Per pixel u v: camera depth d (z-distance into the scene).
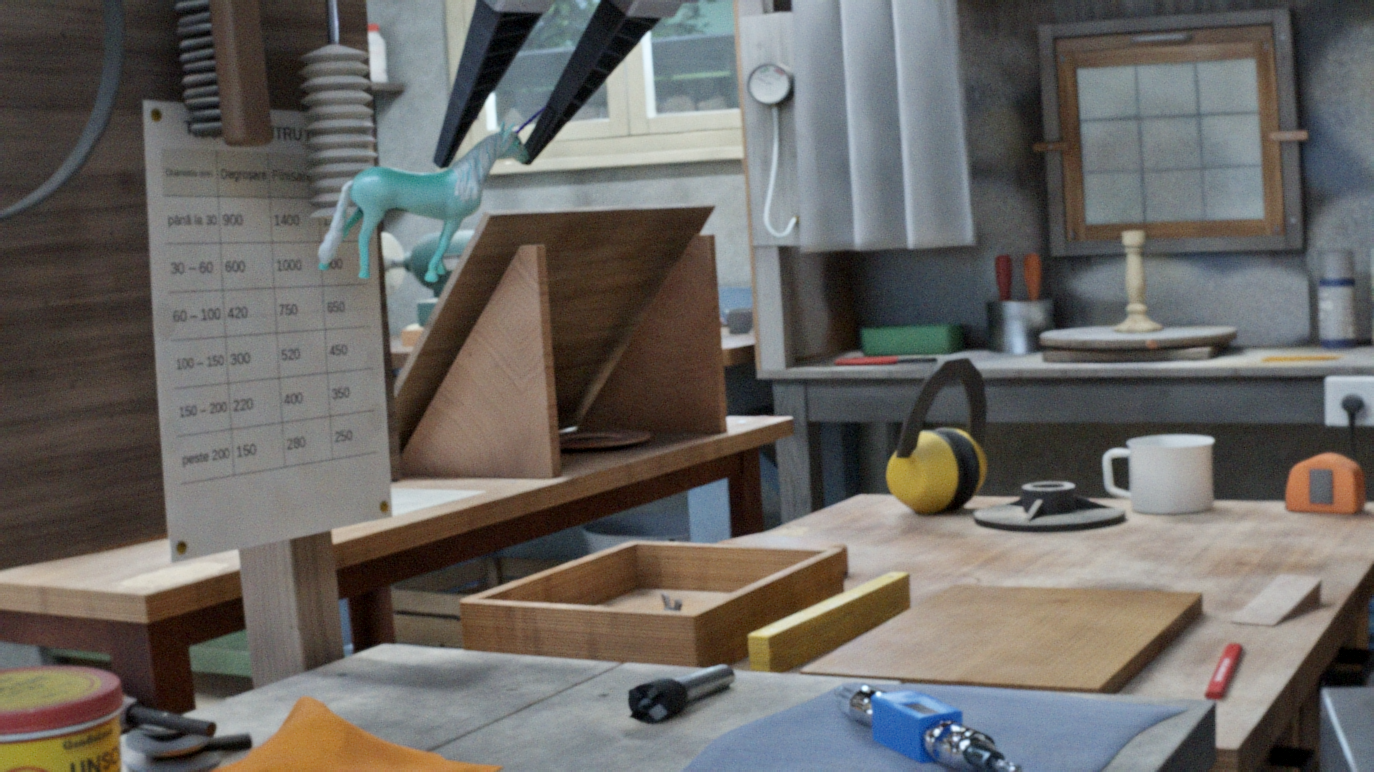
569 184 4.218
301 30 1.158
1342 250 3.187
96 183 1.004
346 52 1.119
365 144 1.135
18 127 0.952
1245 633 1.355
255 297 1.119
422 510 1.578
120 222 1.020
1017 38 3.532
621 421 2.085
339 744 0.924
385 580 1.546
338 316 1.190
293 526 1.149
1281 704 1.193
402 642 3.893
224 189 1.095
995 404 3.214
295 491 1.151
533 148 0.797
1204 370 3.020
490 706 1.092
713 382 2.029
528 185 4.266
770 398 3.606
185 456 1.064
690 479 2.020
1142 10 3.418
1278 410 2.997
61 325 0.981
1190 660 1.286
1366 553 1.623
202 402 1.078
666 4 0.760
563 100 0.783
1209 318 3.435
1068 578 1.599
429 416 1.785
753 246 3.353
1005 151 3.571
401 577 1.566
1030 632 1.335
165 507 1.050
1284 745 1.444
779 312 3.346
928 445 1.944
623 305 2.033
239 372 1.106
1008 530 1.845
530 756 0.982
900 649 1.306
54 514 0.975
